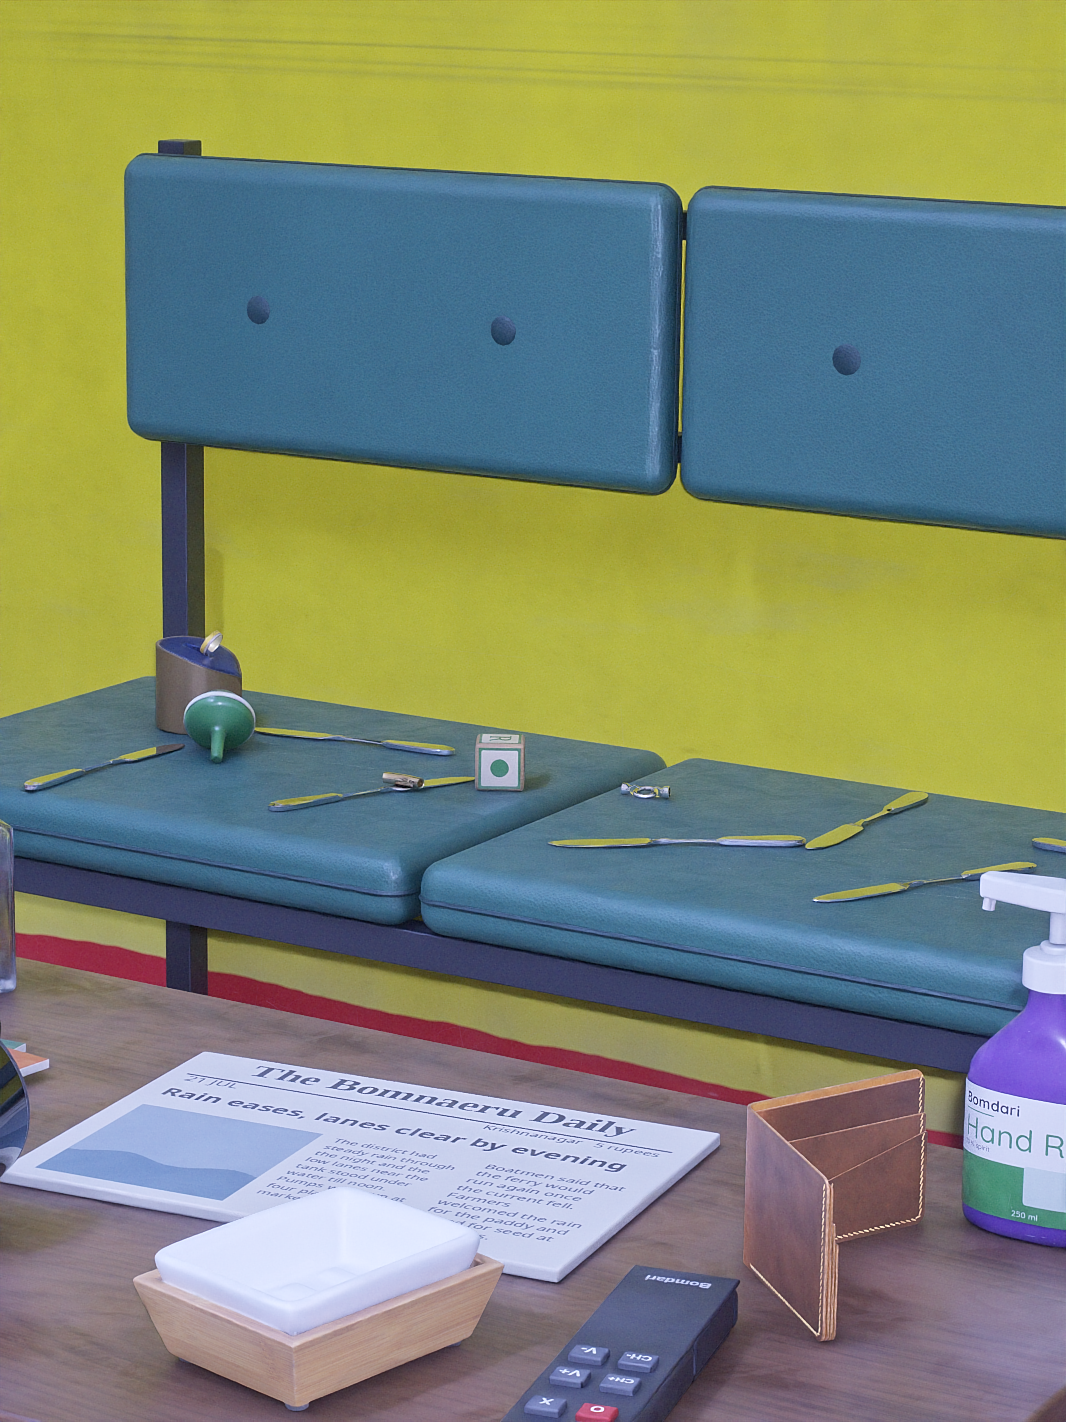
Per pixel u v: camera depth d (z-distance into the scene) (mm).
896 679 2571
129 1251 1610
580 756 2590
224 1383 1469
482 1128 1756
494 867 2291
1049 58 2425
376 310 2646
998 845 2360
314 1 2724
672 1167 1705
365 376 2661
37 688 2991
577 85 2618
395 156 2711
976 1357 1504
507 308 2587
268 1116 1769
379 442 2666
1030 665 2515
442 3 2665
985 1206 1639
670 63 2575
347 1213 1546
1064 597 2492
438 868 2300
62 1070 1856
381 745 2616
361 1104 1788
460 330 2611
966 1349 1512
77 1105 1803
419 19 2678
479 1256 1512
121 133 2841
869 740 2592
